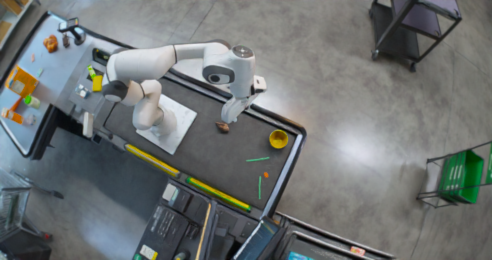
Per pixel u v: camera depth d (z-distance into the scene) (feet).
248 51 2.876
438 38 6.568
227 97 5.432
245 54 2.832
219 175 5.081
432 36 6.607
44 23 6.367
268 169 5.093
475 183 5.612
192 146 5.231
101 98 5.542
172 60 3.088
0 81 5.752
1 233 4.905
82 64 5.796
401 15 6.313
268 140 5.235
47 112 5.429
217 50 3.018
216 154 5.184
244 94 3.201
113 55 3.131
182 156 5.184
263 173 5.076
